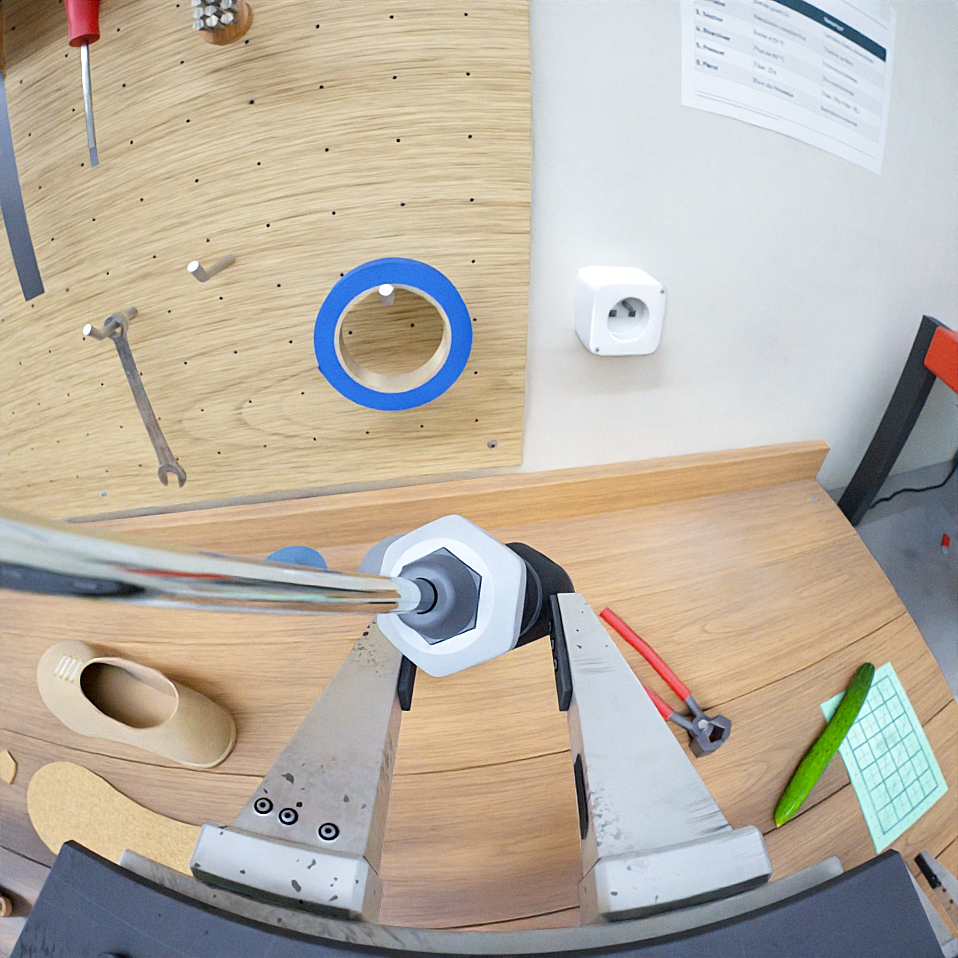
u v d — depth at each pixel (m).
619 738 0.076
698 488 0.534
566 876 0.253
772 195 0.314
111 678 0.360
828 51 0.198
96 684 0.351
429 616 0.081
